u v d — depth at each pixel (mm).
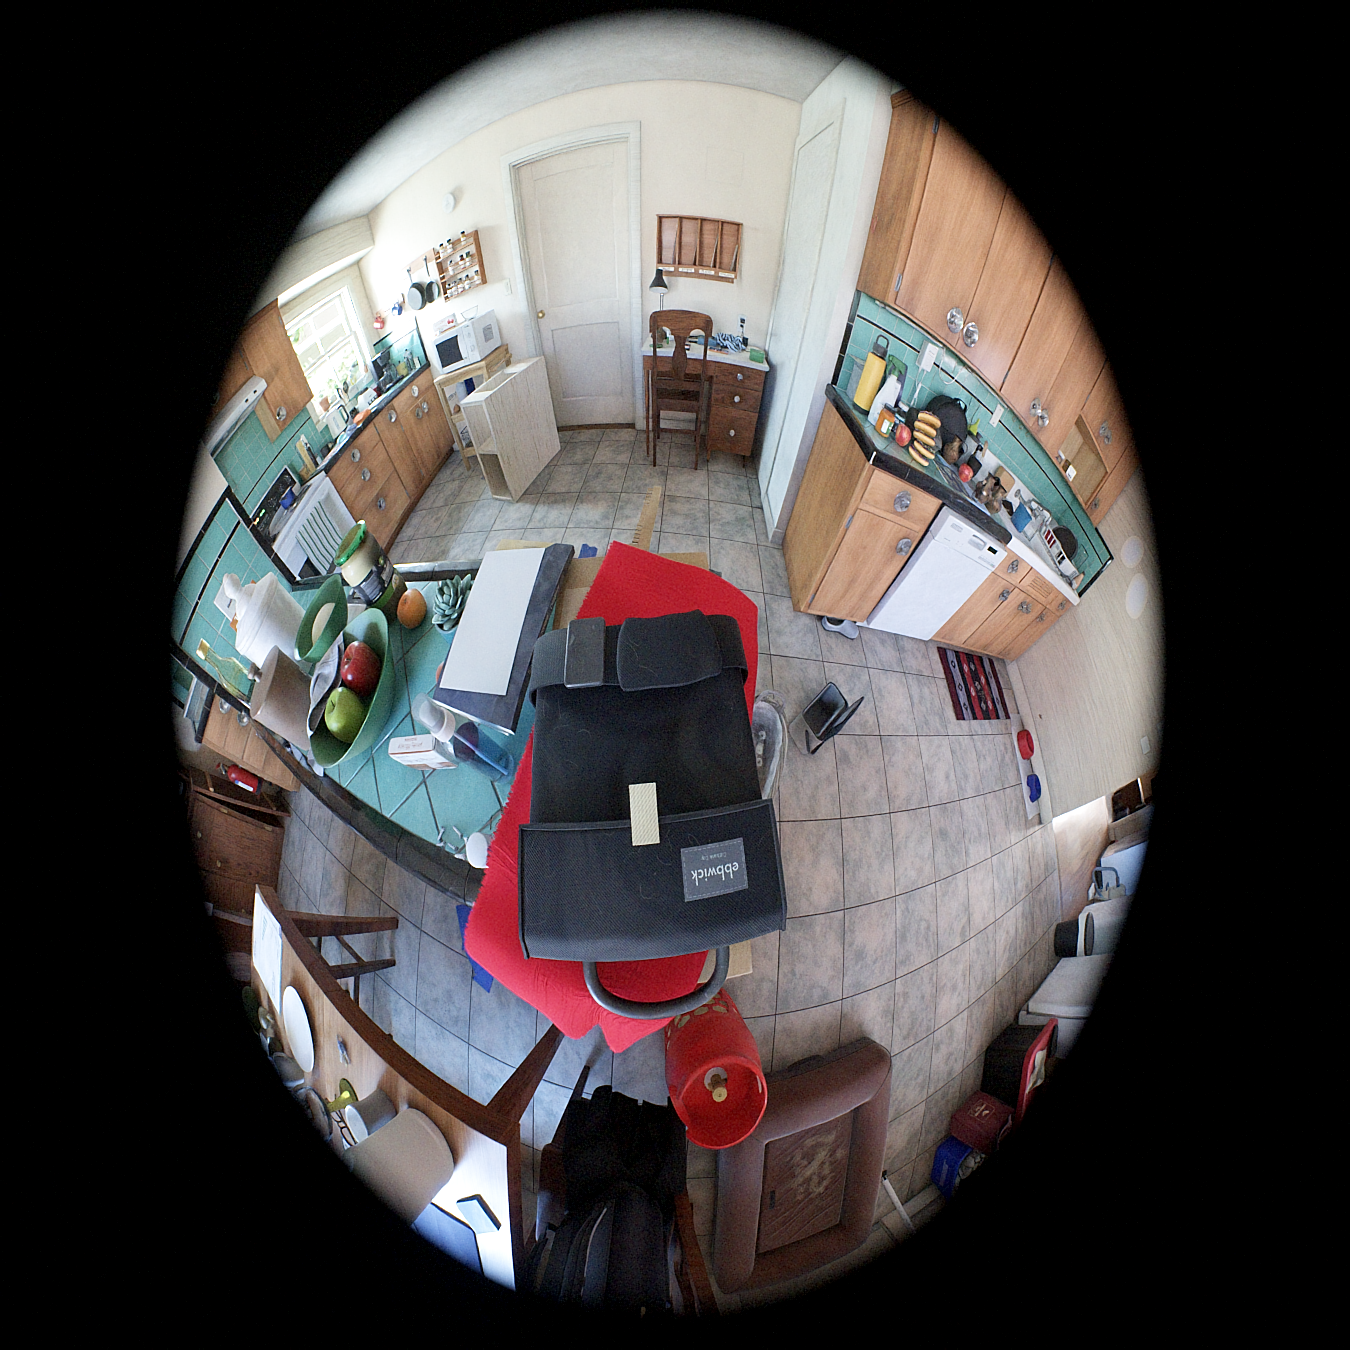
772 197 942
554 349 1938
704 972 223
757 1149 459
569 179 922
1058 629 971
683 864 205
